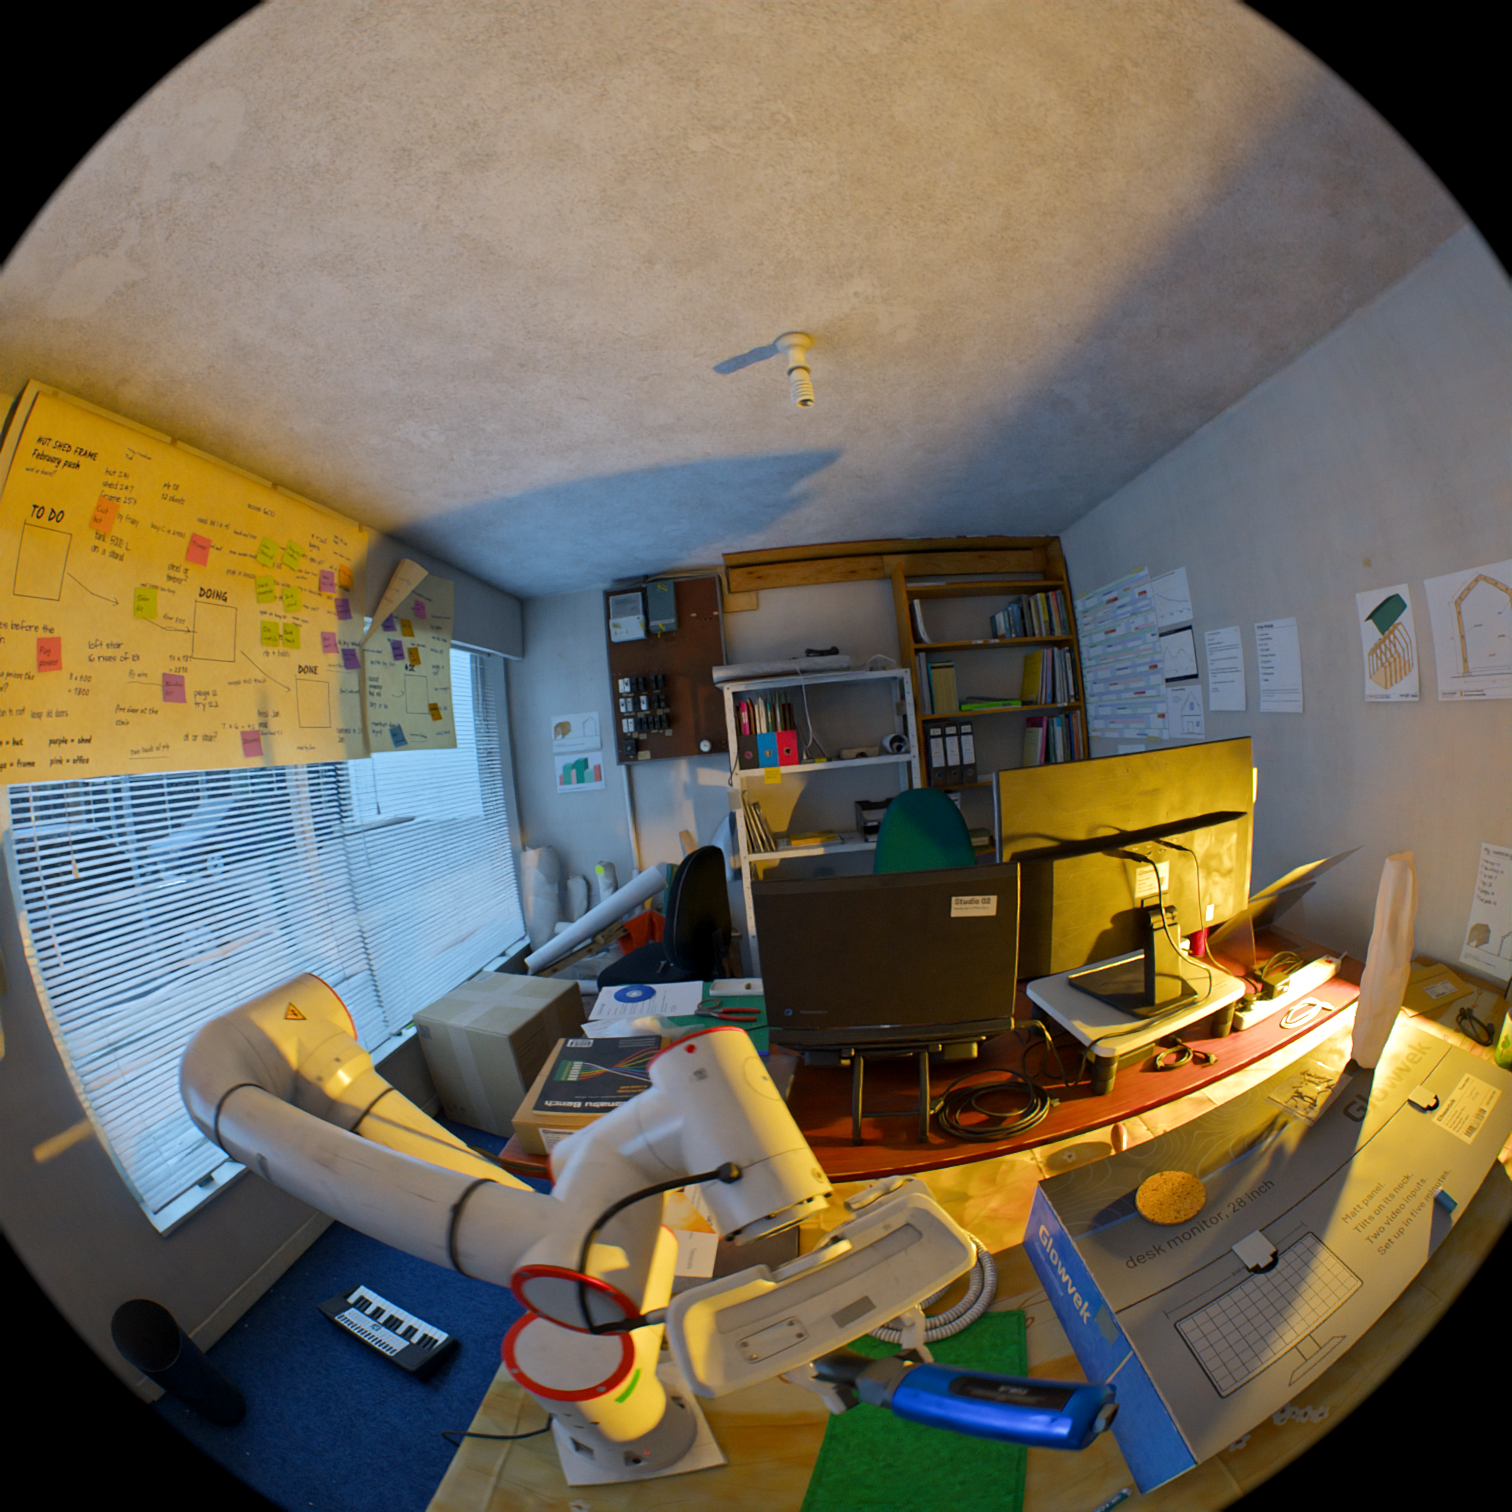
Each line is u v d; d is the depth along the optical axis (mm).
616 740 2989
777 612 2995
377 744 1749
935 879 790
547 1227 231
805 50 315
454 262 667
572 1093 844
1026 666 2861
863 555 2928
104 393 406
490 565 2424
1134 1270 286
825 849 2658
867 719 2981
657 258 795
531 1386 199
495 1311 835
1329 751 1031
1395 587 682
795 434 1611
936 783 2679
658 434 1527
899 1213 265
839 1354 193
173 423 675
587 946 2678
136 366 425
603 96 379
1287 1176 285
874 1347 363
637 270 821
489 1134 1687
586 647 3070
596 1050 1004
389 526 1742
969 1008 796
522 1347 241
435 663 2176
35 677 413
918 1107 844
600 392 1253
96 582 574
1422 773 652
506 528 2039
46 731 451
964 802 2958
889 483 2030
